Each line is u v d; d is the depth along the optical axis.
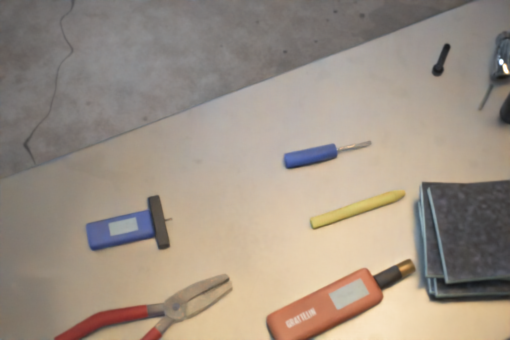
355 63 0.984
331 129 0.947
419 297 0.868
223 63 2.036
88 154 0.928
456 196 0.862
